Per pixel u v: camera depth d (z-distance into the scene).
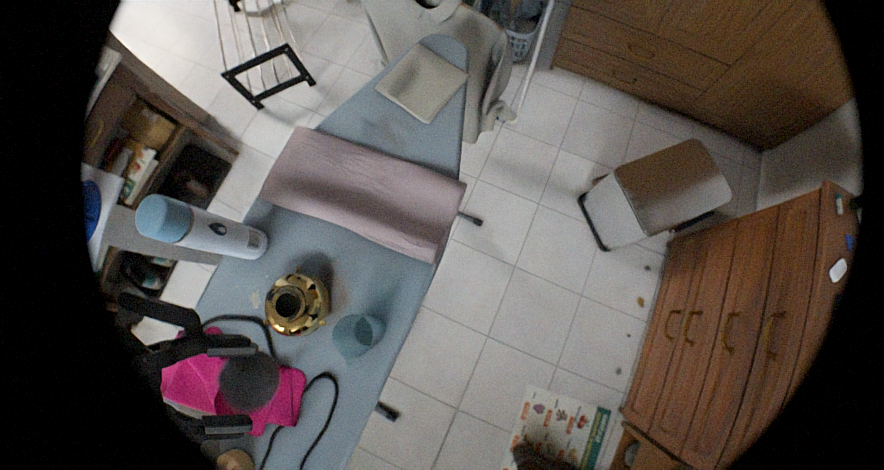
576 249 1.472
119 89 0.946
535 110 1.704
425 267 0.581
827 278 0.606
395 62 0.725
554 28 1.882
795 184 1.313
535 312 1.386
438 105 0.682
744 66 1.221
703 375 0.868
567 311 1.386
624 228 1.202
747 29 1.084
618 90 1.744
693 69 1.358
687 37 1.237
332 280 0.573
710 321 0.957
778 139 1.454
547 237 1.490
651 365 1.150
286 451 0.478
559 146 1.637
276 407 0.494
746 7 1.018
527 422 1.243
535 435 1.226
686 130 1.667
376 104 0.690
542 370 1.310
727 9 1.061
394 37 1.049
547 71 1.783
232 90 1.758
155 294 1.387
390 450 1.207
